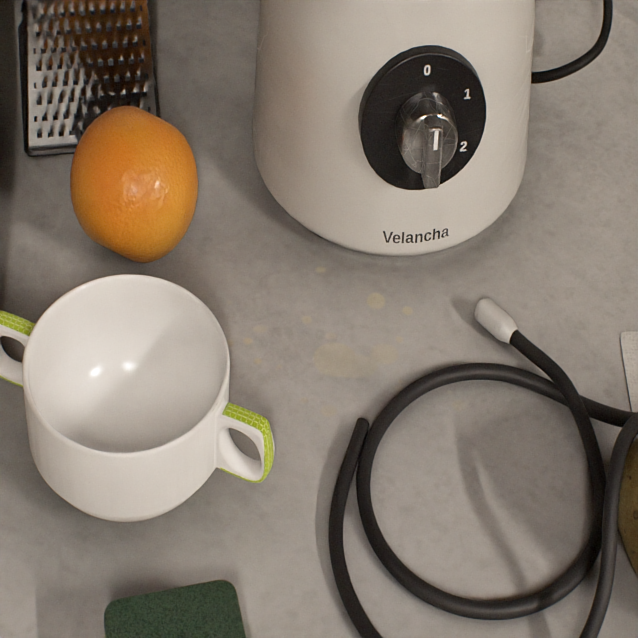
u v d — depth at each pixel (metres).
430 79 1.000
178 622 0.866
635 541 0.894
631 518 0.895
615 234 1.096
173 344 0.983
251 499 0.958
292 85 1.034
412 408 1.003
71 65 1.173
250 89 1.166
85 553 0.932
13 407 0.991
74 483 0.910
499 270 1.073
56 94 1.100
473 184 1.050
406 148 1.000
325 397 1.005
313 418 0.995
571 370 1.026
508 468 0.979
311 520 0.951
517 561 0.941
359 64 1.001
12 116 1.139
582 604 0.926
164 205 1.022
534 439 0.993
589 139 1.150
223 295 1.050
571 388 0.996
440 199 1.044
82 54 1.089
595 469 0.971
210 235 1.081
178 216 1.031
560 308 1.056
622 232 1.098
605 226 1.100
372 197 1.039
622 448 0.904
